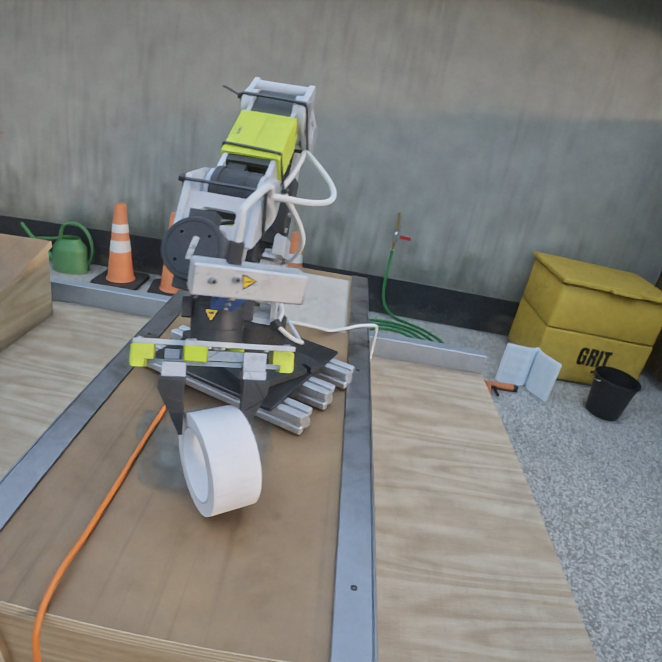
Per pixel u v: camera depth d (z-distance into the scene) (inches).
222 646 14.38
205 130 100.08
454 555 31.54
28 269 45.06
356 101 96.32
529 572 31.01
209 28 90.94
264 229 18.60
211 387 26.37
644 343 95.10
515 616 27.72
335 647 14.89
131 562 16.48
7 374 40.48
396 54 91.87
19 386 39.34
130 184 105.80
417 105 96.06
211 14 89.72
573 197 102.45
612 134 95.93
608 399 85.96
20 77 95.65
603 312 92.58
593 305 92.05
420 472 38.87
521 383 94.79
